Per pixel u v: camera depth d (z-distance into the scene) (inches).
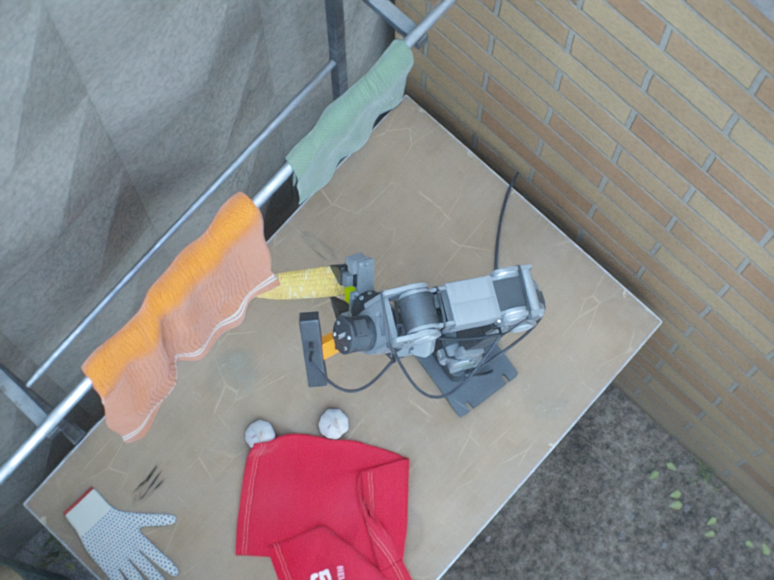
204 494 110.53
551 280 114.15
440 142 116.38
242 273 87.71
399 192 115.51
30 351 102.41
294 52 102.47
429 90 116.68
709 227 96.49
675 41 80.30
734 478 136.76
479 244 114.70
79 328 95.38
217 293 86.15
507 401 112.18
